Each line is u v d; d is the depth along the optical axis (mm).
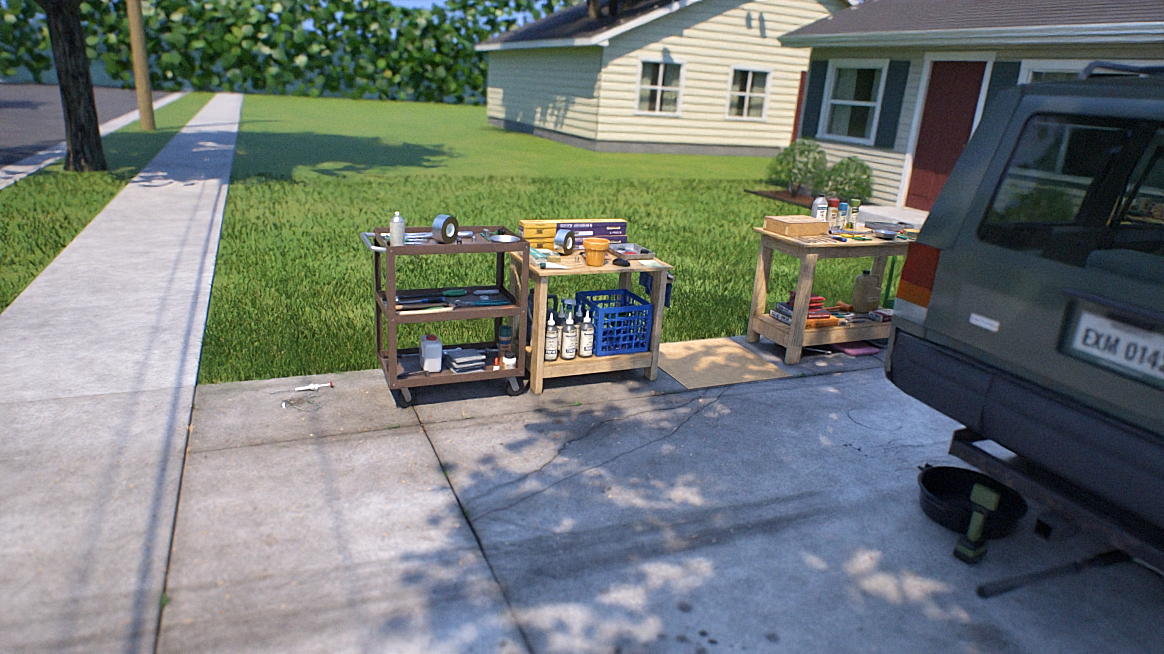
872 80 12658
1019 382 2387
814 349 4799
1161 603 2513
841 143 11634
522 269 3557
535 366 3833
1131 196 3015
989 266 2480
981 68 9358
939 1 10791
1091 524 2173
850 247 4496
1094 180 3063
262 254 6302
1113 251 2669
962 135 9679
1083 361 2233
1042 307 2313
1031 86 2396
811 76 12104
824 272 7002
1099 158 11358
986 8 9552
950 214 2636
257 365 3871
